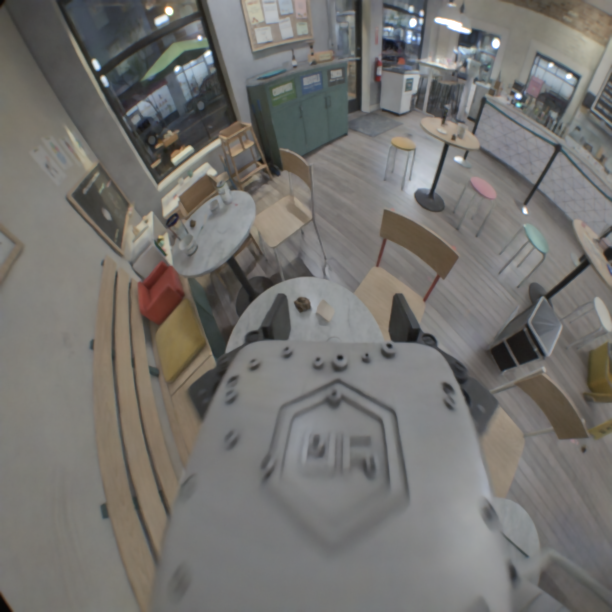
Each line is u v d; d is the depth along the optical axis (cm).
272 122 194.6
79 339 47.9
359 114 338.1
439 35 272.5
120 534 23.1
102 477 29.3
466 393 6.9
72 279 53.3
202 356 95.2
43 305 32.7
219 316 158.7
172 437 77.9
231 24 119.4
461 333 122.3
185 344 94.5
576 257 119.8
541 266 130.6
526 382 43.3
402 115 326.3
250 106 202.6
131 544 23.9
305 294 67.9
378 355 6.8
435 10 215.3
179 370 90.1
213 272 183.1
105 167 119.2
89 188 83.5
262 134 231.3
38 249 33.9
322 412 5.3
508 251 145.8
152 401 73.0
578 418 25.0
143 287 106.1
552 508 45.2
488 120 203.2
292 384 6.1
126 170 140.2
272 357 7.2
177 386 88.9
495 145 217.4
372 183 211.7
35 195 32.9
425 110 325.4
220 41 126.4
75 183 66.0
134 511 32.1
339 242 175.4
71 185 64.1
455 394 5.0
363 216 187.2
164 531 36.5
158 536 33.3
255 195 232.7
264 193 231.1
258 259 180.4
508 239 152.4
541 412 79.6
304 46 183.9
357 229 180.0
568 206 142.5
